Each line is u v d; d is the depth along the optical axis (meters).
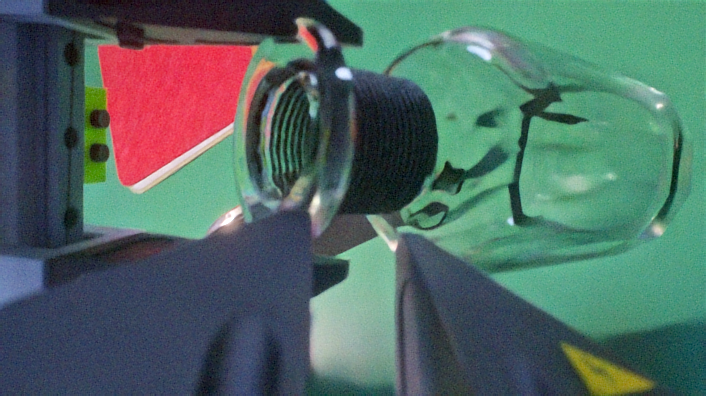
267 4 0.121
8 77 0.126
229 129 0.502
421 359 0.079
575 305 0.337
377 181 0.120
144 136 0.555
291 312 0.066
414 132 0.123
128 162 0.562
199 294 0.065
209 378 0.055
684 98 0.324
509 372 0.067
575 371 0.068
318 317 0.429
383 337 0.399
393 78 0.130
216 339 0.058
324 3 0.123
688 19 0.329
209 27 0.119
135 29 0.120
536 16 0.376
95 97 0.162
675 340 0.308
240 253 0.079
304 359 0.058
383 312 0.402
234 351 0.059
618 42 0.347
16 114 0.127
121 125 0.577
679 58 0.328
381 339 0.400
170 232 0.528
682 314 0.308
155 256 0.072
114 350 0.052
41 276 0.118
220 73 0.513
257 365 0.059
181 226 0.522
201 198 0.513
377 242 0.413
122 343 0.053
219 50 0.518
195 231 0.511
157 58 0.563
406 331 0.093
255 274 0.074
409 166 0.123
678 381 0.305
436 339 0.075
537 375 0.066
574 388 0.065
